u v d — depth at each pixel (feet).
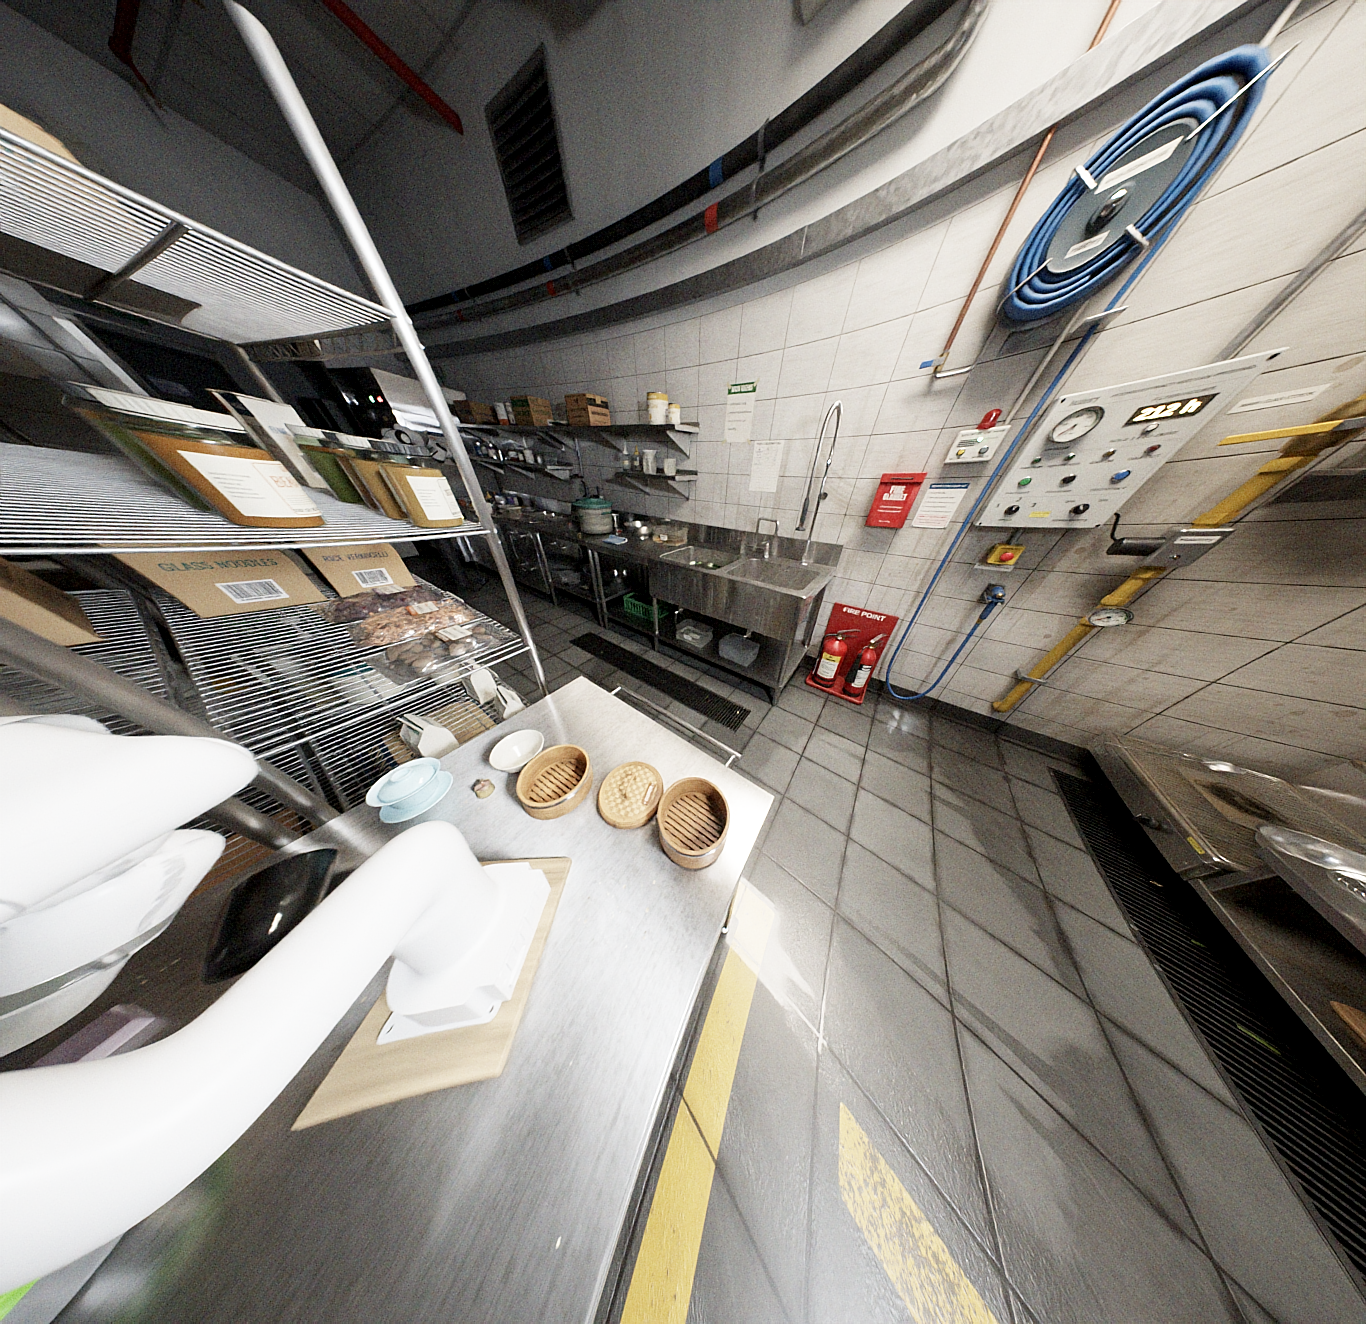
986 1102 3.017
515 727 2.778
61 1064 1.513
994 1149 2.890
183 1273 1.242
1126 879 4.450
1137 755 5.019
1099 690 5.353
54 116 9.990
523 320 9.051
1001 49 4.097
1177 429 3.942
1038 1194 2.818
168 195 10.865
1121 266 3.898
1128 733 5.437
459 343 10.876
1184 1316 2.698
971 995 3.419
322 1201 1.262
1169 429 3.958
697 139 5.576
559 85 6.531
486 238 8.712
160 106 9.302
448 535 2.154
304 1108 1.343
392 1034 1.408
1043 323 4.217
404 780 2.066
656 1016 1.438
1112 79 3.788
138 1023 1.573
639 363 7.461
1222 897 3.954
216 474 1.749
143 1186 0.792
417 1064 1.362
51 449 3.288
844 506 6.121
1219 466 4.176
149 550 1.523
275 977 0.907
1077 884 4.314
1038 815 4.988
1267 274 3.797
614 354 7.762
